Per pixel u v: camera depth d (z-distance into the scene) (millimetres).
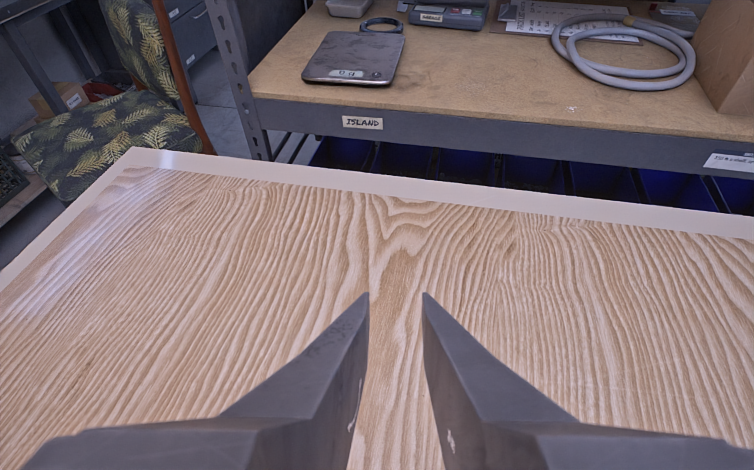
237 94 759
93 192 562
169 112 1466
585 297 430
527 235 491
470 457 75
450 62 818
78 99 1954
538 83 753
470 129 715
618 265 458
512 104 703
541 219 509
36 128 1426
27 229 1786
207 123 2348
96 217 526
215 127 2318
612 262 461
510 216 514
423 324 117
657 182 1047
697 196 981
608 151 692
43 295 444
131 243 494
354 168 1193
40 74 1579
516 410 70
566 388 364
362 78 740
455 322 103
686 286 437
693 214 512
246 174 583
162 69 1293
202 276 458
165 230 508
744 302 422
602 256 467
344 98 728
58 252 486
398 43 843
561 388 364
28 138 1398
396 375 375
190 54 2418
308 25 966
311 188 558
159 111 1460
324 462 78
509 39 890
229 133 2273
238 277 456
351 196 545
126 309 430
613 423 343
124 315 425
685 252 469
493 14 992
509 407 71
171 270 465
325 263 467
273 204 537
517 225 503
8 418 355
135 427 51
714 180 972
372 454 331
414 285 444
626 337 397
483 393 75
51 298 441
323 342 94
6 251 1700
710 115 668
